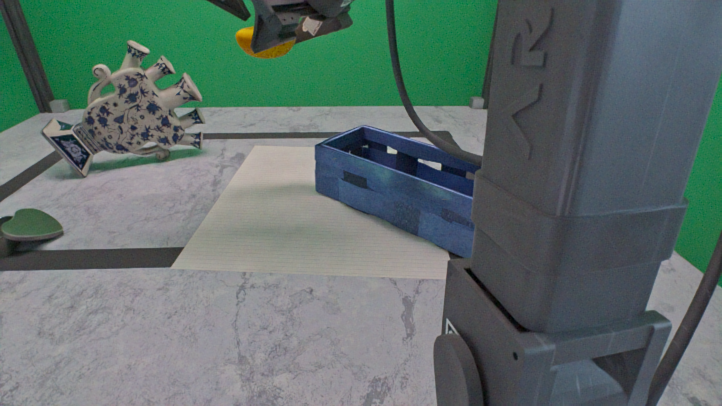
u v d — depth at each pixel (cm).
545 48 10.6
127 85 59.8
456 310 16.9
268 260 45.3
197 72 92.6
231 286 41.5
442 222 46.5
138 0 83.7
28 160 68.2
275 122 88.2
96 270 43.1
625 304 12.9
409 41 93.1
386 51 93.8
